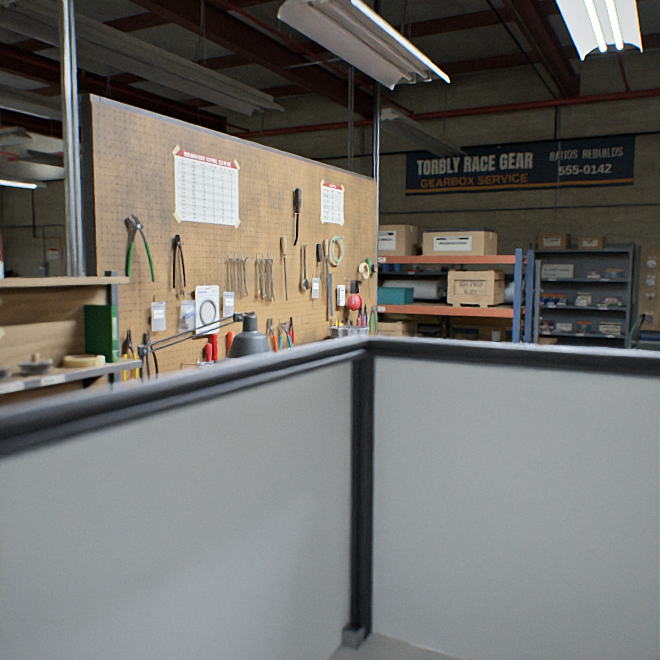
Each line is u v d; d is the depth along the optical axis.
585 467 1.288
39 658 0.765
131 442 0.878
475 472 1.394
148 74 4.398
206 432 1.019
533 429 1.329
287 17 2.660
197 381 0.931
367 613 1.515
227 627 1.095
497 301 6.175
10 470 0.718
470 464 1.397
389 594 1.515
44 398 1.847
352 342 1.371
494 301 6.085
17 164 13.217
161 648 0.952
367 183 4.252
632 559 1.262
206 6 6.192
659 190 8.027
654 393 1.219
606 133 8.241
